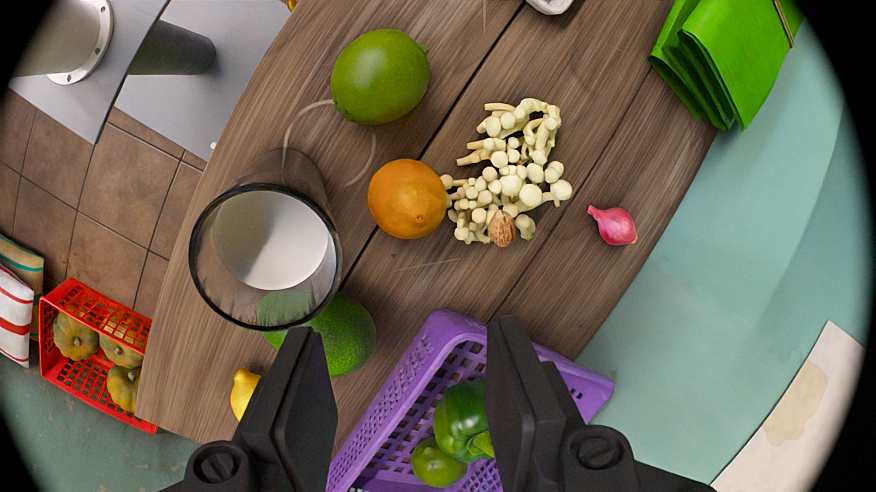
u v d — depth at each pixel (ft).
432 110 0.995
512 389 0.233
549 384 0.228
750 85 0.840
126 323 3.275
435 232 1.138
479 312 1.291
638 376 1.255
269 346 1.149
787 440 0.660
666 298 1.287
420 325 1.253
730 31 0.747
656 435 1.081
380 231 1.095
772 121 1.042
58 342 2.827
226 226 0.628
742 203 1.110
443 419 1.223
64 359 3.186
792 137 0.947
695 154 1.281
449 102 0.996
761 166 1.063
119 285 3.360
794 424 0.663
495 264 1.232
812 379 0.667
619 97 1.106
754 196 1.068
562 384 0.265
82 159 2.753
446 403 1.239
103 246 3.154
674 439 1.016
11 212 2.580
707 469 0.860
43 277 2.997
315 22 0.828
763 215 1.016
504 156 0.936
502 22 0.934
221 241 0.634
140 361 3.416
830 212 0.760
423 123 1.003
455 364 1.342
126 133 2.831
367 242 1.120
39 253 2.889
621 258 1.370
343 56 0.762
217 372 1.138
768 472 0.665
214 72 2.852
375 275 1.145
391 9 0.859
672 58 0.969
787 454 0.639
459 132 1.037
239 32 2.769
